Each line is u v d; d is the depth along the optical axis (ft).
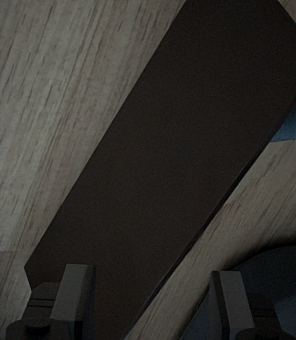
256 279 1.372
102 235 1.115
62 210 1.208
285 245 1.450
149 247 1.028
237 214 1.354
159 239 1.014
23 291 1.314
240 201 1.335
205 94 0.985
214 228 1.359
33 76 1.050
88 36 1.036
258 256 1.399
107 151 1.136
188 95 1.011
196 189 0.972
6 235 1.221
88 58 1.058
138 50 1.074
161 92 1.056
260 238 1.415
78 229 1.165
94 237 1.130
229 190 0.930
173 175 1.011
